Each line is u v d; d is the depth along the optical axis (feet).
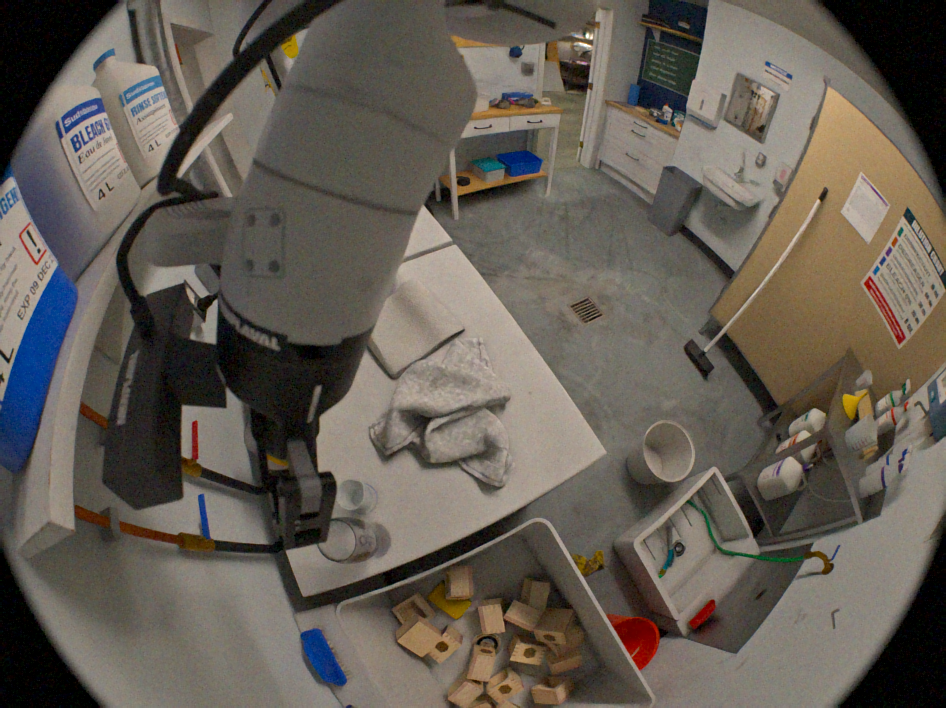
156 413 0.250
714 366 5.629
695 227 7.495
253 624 1.092
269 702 0.690
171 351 0.325
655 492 4.450
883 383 1.720
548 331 6.162
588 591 1.591
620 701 1.233
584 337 6.072
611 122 8.156
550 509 4.465
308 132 0.204
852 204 1.540
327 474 0.402
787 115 2.752
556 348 5.955
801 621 1.013
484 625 2.041
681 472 3.950
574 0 0.178
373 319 0.402
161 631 0.473
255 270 0.265
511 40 0.266
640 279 6.936
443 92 0.221
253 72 3.463
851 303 2.224
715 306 5.396
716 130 4.991
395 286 2.514
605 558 3.986
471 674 1.775
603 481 4.634
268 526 1.921
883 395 1.726
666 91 6.452
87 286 0.350
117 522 0.543
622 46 5.783
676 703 1.356
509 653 1.963
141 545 0.681
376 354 2.193
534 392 2.054
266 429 0.451
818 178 1.979
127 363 0.268
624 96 7.678
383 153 0.238
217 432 1.830
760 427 4.808
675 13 3.678
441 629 2.220
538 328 6.205
